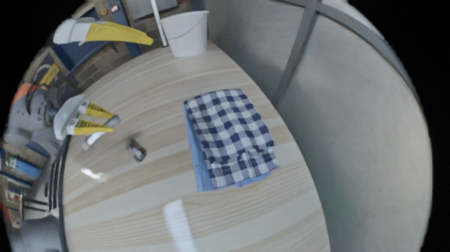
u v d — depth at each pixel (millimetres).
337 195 328
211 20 532
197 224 290
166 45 587
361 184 215
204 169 299
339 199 320
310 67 238
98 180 328
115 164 340
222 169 301
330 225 379
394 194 93
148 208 302
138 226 290
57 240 207
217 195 307
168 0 408
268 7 159
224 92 335
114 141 365
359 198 227
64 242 245
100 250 265
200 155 296
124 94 442
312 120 353
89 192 318
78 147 379
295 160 325
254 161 310
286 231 277
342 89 179
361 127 172
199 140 310
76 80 806
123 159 343
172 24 286
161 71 471
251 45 419
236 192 308
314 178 443
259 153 314
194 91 406
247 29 352
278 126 356
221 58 483
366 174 192
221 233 283
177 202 305
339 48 102
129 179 325
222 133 323
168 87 423
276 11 155
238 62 623
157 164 333
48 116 86
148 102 405
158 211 300
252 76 578
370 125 140
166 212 299
